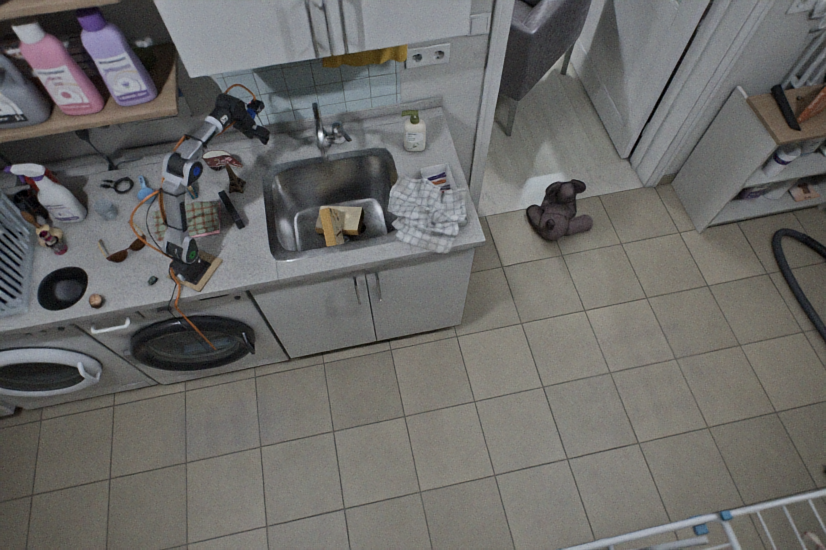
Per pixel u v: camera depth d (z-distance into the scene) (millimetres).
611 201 3027
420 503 2298
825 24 2237
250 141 2108
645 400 2488
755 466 2341
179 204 1594
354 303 2153
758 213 2875
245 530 2262
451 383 2545
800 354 2578
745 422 2432
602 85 3215
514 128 3301
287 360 2617
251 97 1954
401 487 2330
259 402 2520
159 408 2516
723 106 2553
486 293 2767
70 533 2270
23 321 1757
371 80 1998
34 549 2244
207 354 2367
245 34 1389
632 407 2474
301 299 2031
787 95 2384
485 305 2735
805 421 2428
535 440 2413
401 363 2598
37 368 2289
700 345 2610
